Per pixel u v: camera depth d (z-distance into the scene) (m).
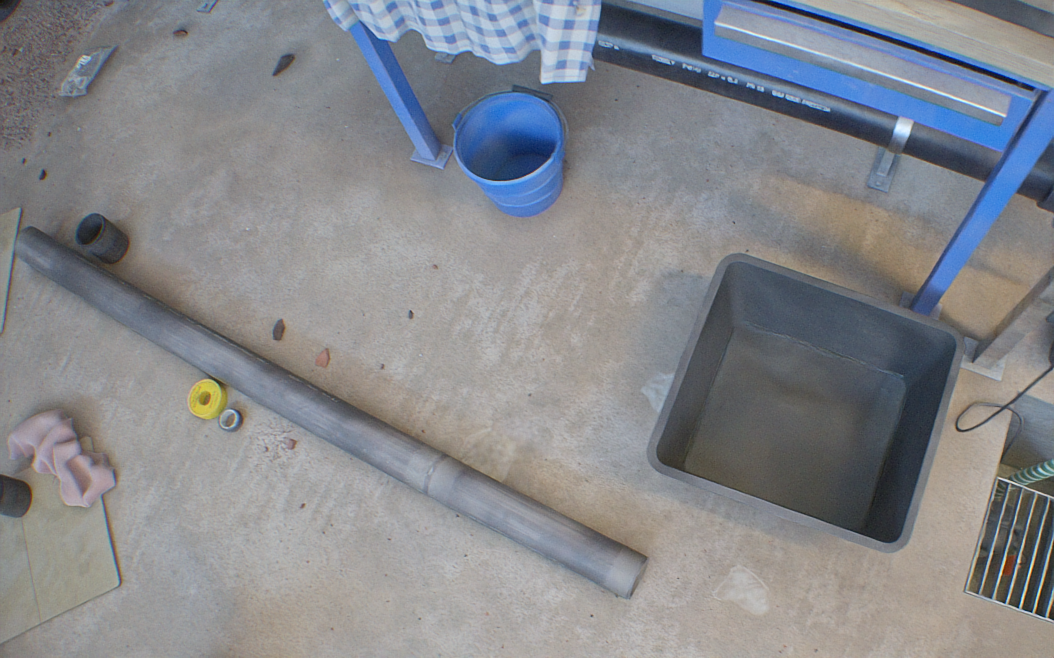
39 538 1.515
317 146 1.737
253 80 1.782
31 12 1.876
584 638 1.502
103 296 1.556
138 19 1.841
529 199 1.609
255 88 1.776
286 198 1.705
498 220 1.695
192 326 1.548
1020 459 2.016
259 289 1.654
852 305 1.447
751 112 1.765
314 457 1.571
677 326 1.645
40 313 1.639
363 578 1.519
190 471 1.560
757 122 1.759
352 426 1.495
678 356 1.630
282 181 1.715
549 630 1.504
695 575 1.532
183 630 1.486
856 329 1.513
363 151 1.733
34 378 1.602
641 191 1.715
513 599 1.516
